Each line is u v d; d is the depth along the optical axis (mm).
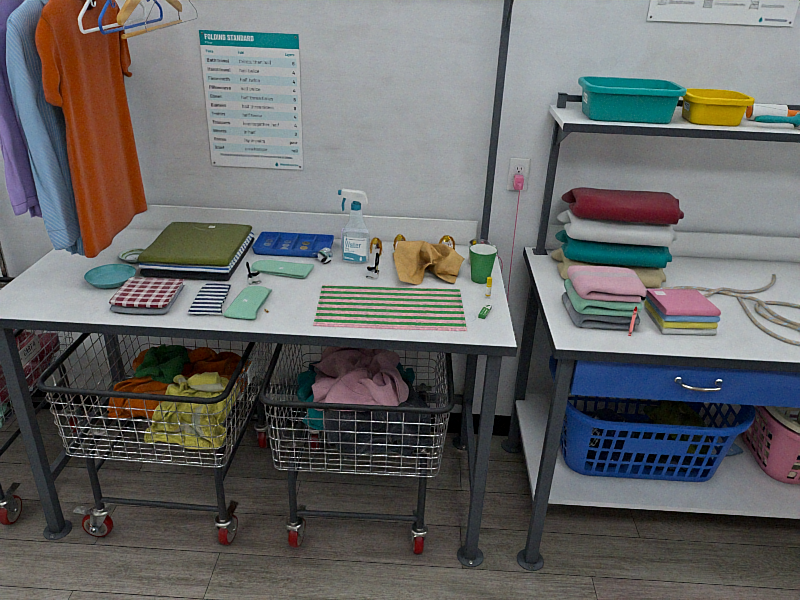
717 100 1900
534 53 2095
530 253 2334
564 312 1954
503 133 2215
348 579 2126
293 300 1961
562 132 2060
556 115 2026
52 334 2456
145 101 2223
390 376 2169
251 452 2644
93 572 2116
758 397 1844
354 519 2351
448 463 2627
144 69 2175
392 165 2284
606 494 2160
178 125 2255
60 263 2128
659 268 2113
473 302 1990
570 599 2089
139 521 2309
